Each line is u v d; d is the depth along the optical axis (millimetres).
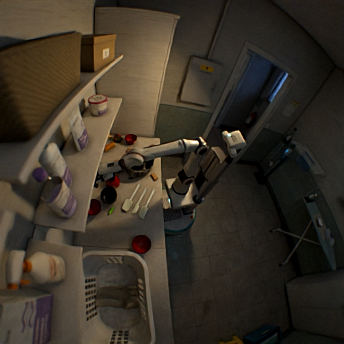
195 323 1143
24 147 192
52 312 237
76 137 569
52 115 261
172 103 1794
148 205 1027
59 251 369
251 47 1166
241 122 3673
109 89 999
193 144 831
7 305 109
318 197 1624
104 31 630
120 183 1078
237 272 1628
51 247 366
